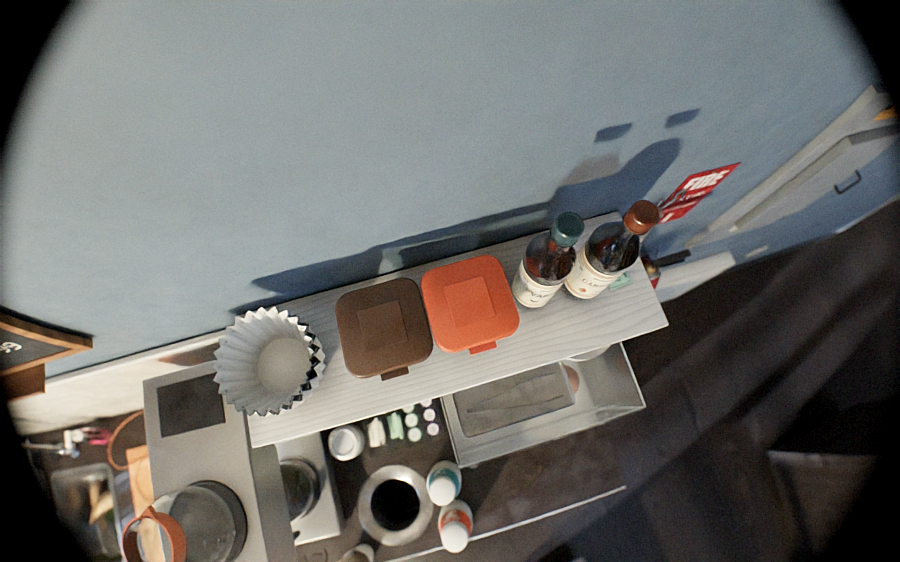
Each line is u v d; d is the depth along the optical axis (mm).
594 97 435
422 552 1080
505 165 517
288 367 637
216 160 360
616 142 540
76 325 572
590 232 765
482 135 445
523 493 1126
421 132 411
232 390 575
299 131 360
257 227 485
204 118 312
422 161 458
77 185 324
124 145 306
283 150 376
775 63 453
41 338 526
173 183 368
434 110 386
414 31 298
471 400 860
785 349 2112
